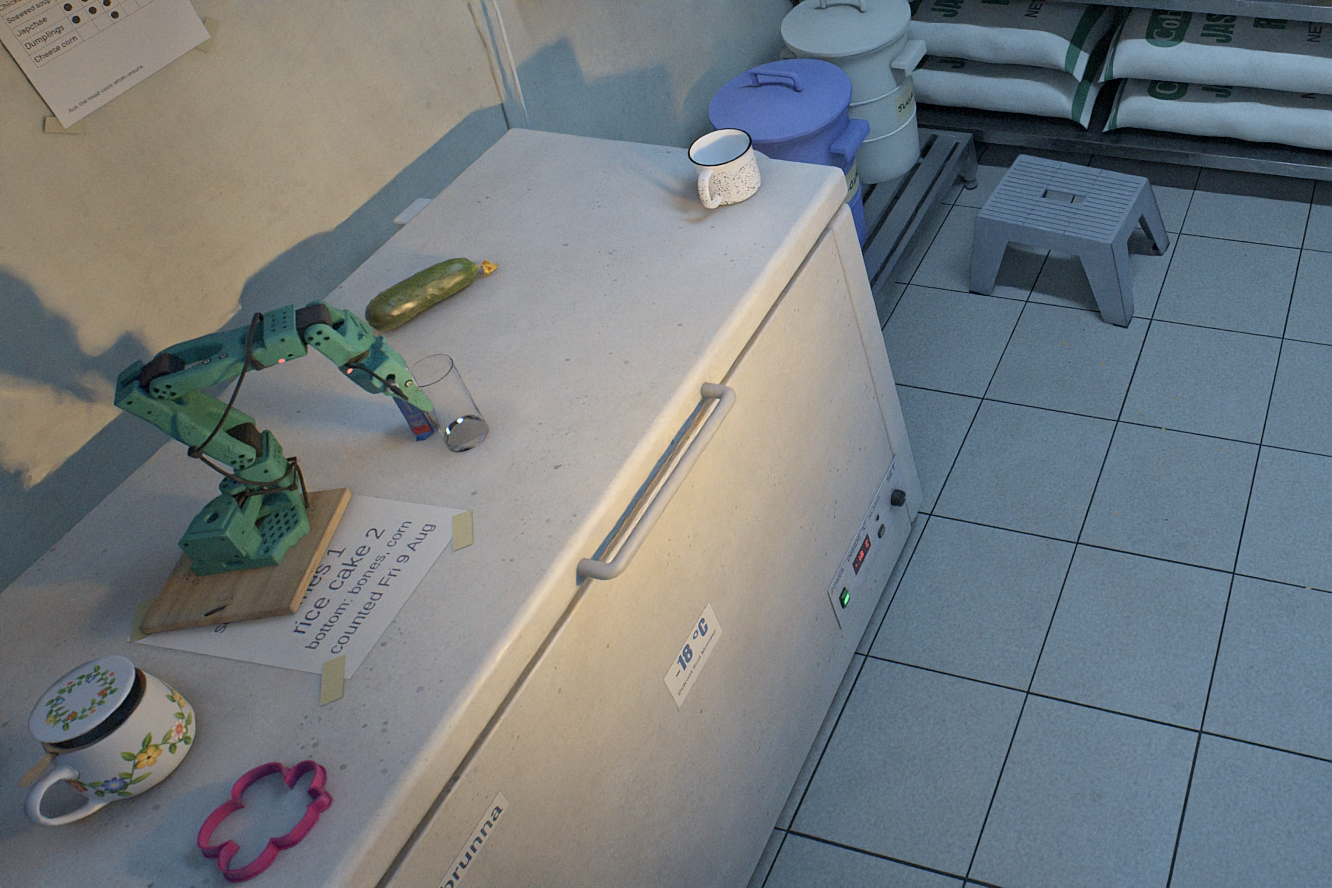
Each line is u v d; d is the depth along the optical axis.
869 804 1.912
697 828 1.623
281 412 1.492
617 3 2.400
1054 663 2.082
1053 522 2.313
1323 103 2.877
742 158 1.738
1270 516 2.292
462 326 1.596
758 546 1.703
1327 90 2.793
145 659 1.229
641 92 2.504
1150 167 3.177
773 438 1.712
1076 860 1.826
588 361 1.529
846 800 1.919
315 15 1.755
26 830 1.097
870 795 1.923
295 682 1.198
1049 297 2.809
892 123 2.851
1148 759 1.940
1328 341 2.642
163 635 1.250
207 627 1.254
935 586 2.218
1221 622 2.124
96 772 1.070
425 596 1.268
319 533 1.324
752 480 1.667
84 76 1.458
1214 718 1.987
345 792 1.107
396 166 1.922
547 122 2.243
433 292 1.611
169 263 1.586
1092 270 2.669
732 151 1.806
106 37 1.478
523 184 1.840
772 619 1.766
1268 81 2.814
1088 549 2.260
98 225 1.495
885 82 2.776
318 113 1.776
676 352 1.532
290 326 1.231
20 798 1.121
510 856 1.264
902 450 2.175
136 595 1.292
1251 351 2.633
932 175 2.946
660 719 1.509
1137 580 2.201
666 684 1.513
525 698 1.260
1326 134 2.858
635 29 2.463
